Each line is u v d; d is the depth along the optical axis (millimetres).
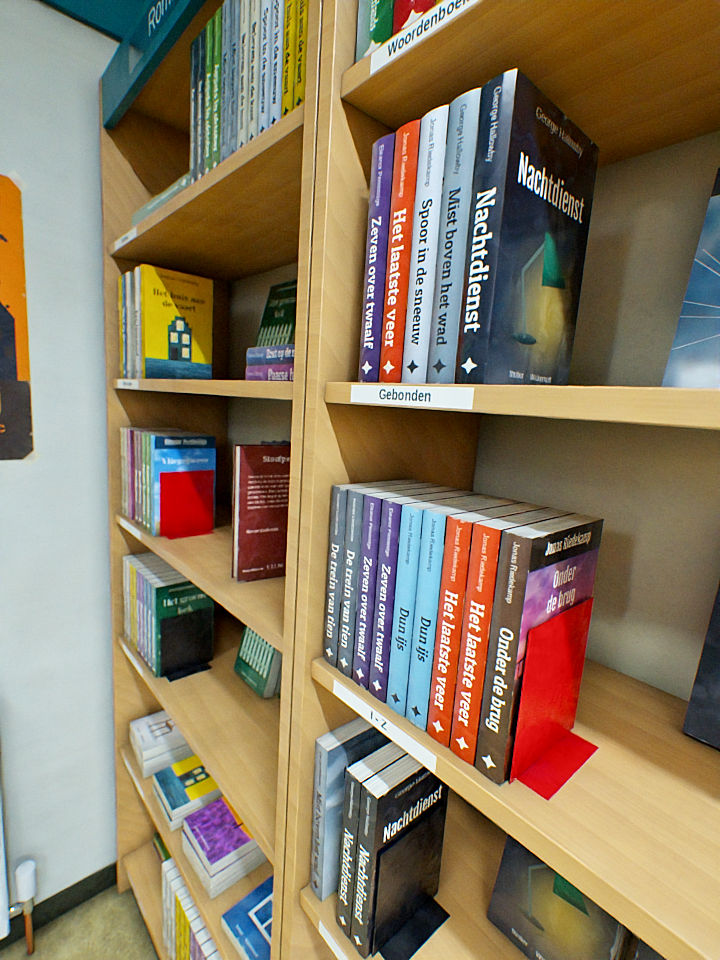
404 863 568
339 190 491
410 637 464
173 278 1007
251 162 615
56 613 1179
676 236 519
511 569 375
